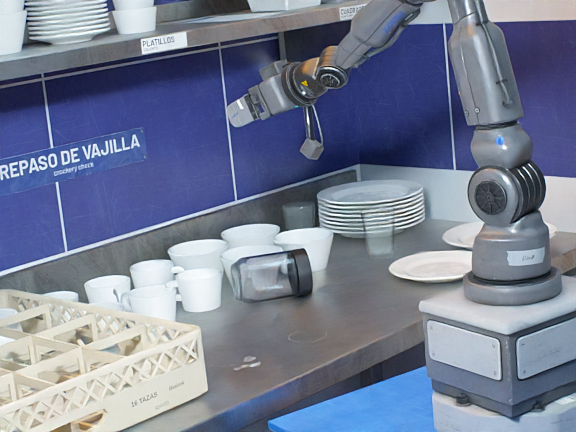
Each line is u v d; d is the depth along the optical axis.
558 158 2.545
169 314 2.127
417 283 2.251
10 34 1.947
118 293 2.181
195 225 2.515
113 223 2.399
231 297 2.281
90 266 2.328
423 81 2.740
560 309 1.568
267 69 1.895
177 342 1.737
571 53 2.469
